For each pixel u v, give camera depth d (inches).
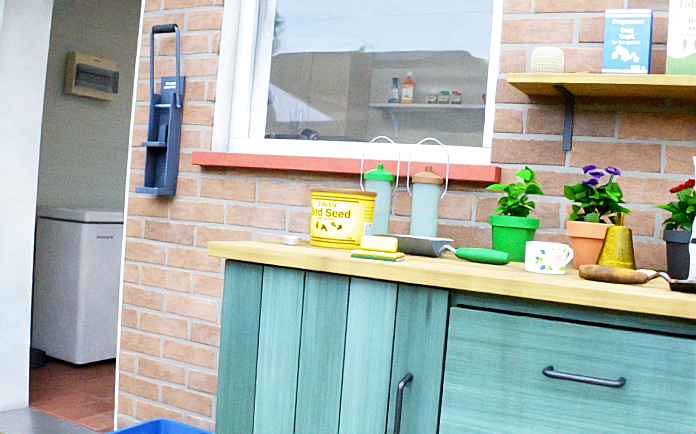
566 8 67.78
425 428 51.04
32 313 156.31
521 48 69.92
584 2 67.00
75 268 145.70
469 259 59.13
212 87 86.82
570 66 67.69
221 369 59.16
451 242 73.17
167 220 90.28
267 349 57.06
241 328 58.20
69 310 146.67
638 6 64.82
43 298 150.48
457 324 49.94
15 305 116.04
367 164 75.37
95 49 165.12
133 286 92.94
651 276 48.10
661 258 64.13
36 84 115.64
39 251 150.97
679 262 57.47
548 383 47.10
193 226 88.17
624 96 64.82
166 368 90.46
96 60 162.17
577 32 67.45
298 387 55.79
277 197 82.62
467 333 49.62
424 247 60.36
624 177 65.61
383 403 52.51
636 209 65.17
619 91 62.60
